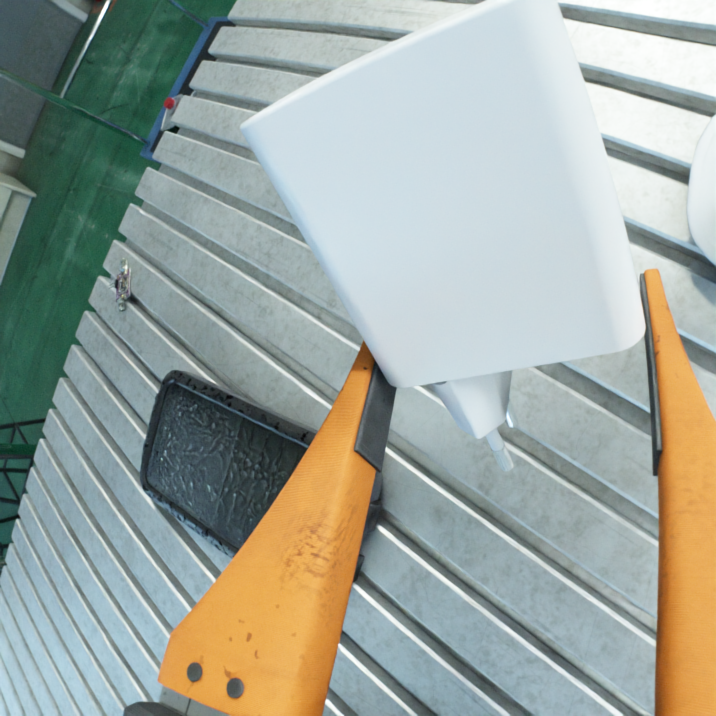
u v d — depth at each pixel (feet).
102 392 1.313
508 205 0.285
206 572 1.024
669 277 0.630
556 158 0.257
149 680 1.092
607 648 0.605
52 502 1.430
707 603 0.224
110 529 1.228
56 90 9.381
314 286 0.961
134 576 1.193
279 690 0.306
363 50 0.978
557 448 0.689
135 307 1.297
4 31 8.354
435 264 0.327
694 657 0.215
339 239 0.338
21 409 7.937
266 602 0.345
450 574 0.775
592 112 0.249
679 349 0.309
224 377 1.115
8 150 9.462
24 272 8.610
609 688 0.625
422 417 0.809
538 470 0.699
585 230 0.278
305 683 0.315
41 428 7.419
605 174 0.263
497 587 0.705
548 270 0.303
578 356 0.336
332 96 0.274
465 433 0.767
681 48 0.640
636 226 0.669
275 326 1.000
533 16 0.215
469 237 0.307
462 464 0.763
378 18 0.969
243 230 1.088
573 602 0.642
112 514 1.229
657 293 0.339
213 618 0.356
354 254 0.342
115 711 1.157
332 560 0.356
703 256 0.614
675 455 0.275
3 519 7.300
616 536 0.626
